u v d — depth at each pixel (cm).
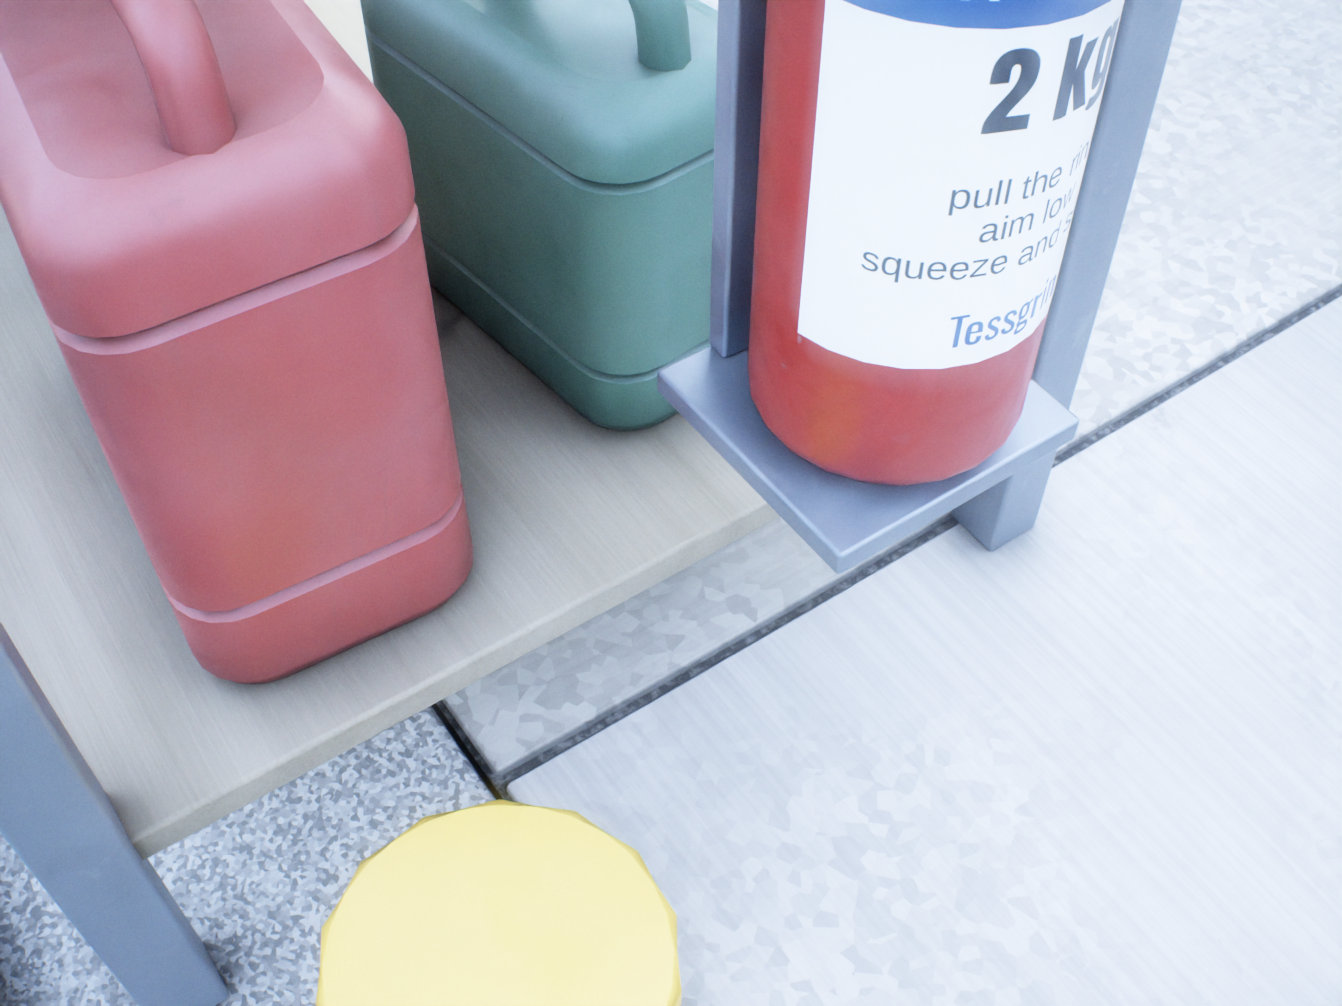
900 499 51.5
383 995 58.3
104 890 58.9
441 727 82.1
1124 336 102.6
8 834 53.0
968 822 77.7
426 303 54.4
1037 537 90.5
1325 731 80.9
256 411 52.2
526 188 65.6
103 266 44.8
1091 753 80.3
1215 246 109.4
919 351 45.2
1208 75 125.4
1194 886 74.9
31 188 45.5
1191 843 76.5
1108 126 65.1
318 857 76.5
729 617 86.7
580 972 59.0
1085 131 41.1
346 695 64.3
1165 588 87.8
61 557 69.5
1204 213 112.1
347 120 47.5
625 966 59.1
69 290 45.3
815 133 40.8
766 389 50.7
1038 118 38.9
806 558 89.6
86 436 74.9
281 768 62.4
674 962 59.2
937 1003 71.0
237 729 63.1
